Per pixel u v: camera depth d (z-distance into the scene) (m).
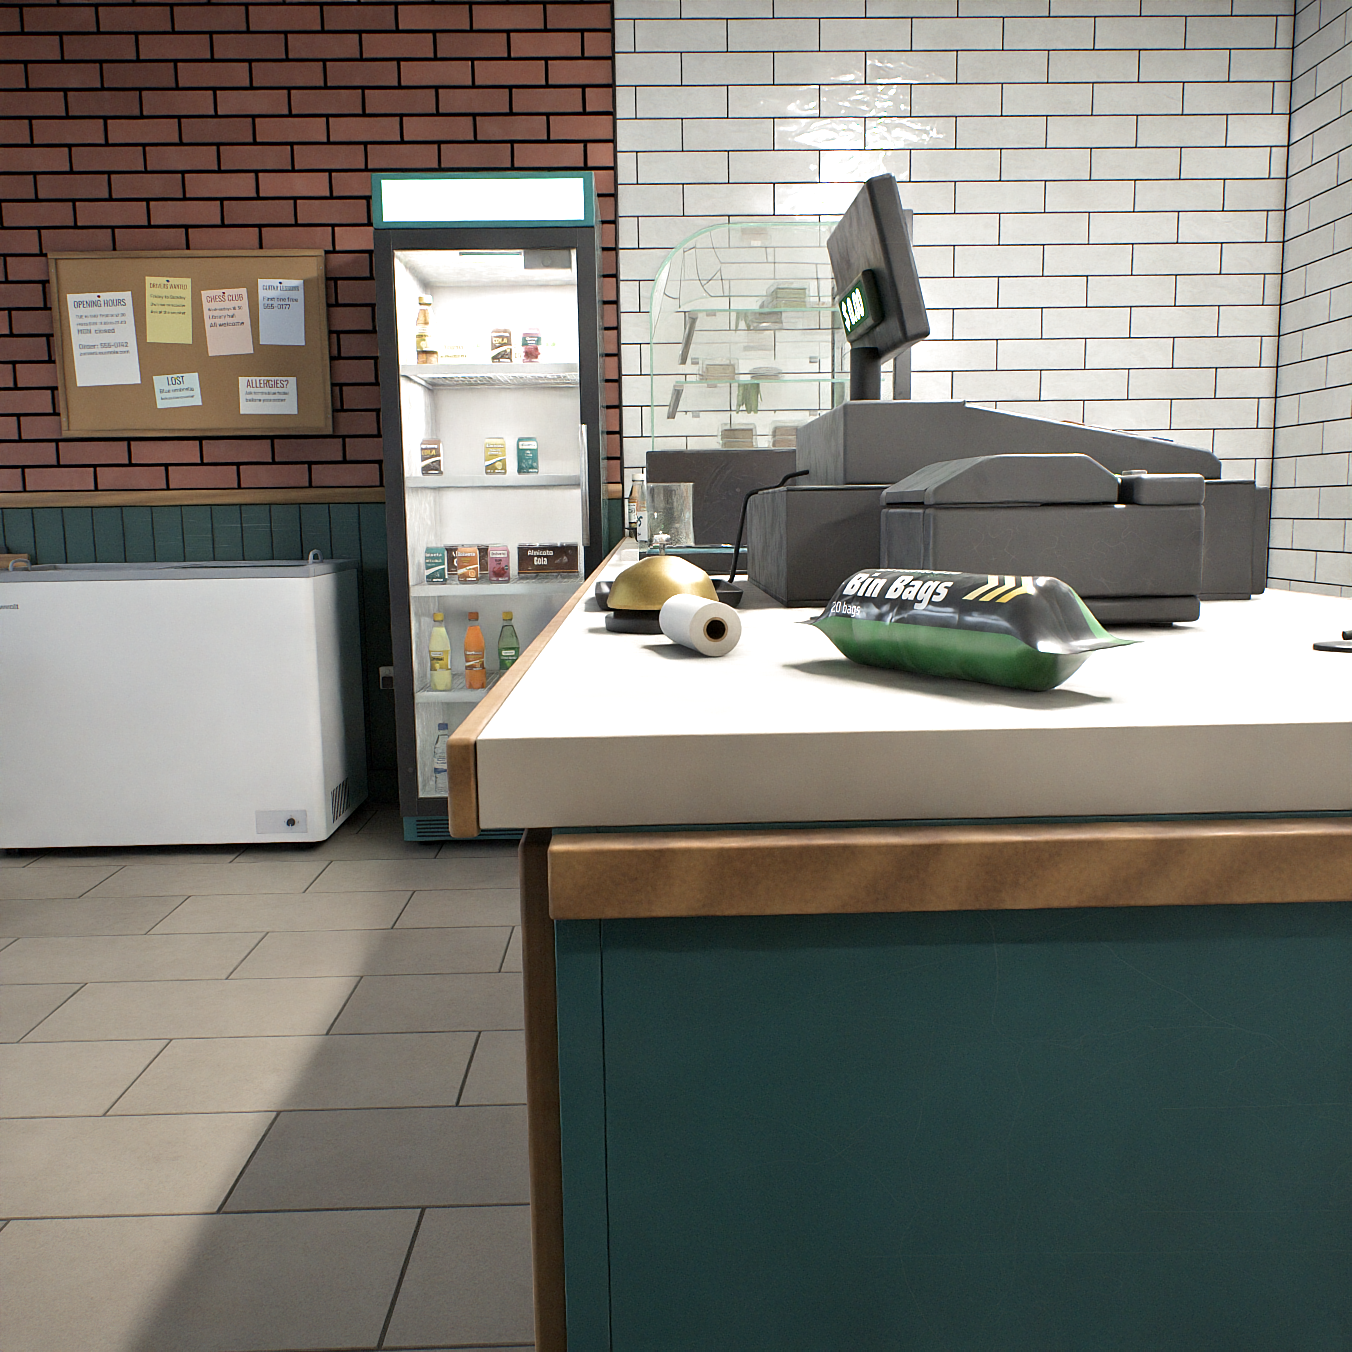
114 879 3.371
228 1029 2.371
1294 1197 0.493
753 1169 0.485
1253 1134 0.489
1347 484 3.706
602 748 0.461
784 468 2.298
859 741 0.463
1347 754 0.469
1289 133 4.002
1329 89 3.763
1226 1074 0.485
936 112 3.959
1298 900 0.453
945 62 3.939
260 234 3.958
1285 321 4.041
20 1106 2.072
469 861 3.492
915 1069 0.481
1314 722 0.467
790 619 0.933
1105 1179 0.490
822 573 1.040
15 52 3.861
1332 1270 0.498
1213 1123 0.488
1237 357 4.090
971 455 1.065
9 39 3.855
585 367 3.404
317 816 3.569
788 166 3.969
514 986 2.564
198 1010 2.465
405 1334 1.480
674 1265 0.490
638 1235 0.488
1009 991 0.478
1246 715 0.482
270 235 3.955
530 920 0.492
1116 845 0.448
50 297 3.963
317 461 4.060
